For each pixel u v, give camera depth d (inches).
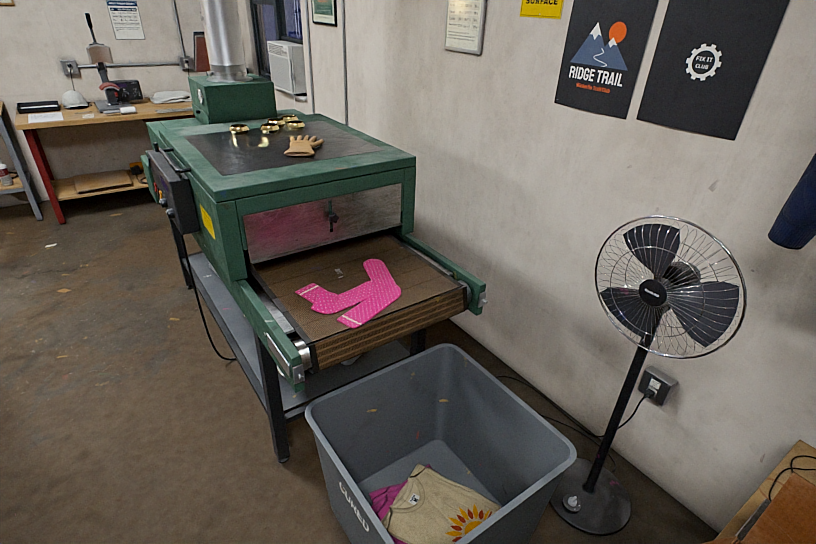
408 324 59.11
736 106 51.04
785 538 30.23
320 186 62.95
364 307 58.33
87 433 78.25
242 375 91.39
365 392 64.73
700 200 56.90
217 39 80.77
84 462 73.48
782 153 48.95
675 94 55.80
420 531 63.20
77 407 82.98
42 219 147.71
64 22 144.03
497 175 84.15
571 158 70.36
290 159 66.51
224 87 81.74
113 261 127.41
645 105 59.10
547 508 69.61
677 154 57.64
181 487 70.39
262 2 153.92
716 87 52.11
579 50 64.40
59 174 160.49
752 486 61.31
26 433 77.80
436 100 92.33
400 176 70.15
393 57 100.08
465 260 98.81
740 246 54.66
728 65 50.61
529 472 62.65
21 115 136.70
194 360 94.59
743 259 54.78
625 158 63.33
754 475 60.70
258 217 59.51
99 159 165.32
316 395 75.13
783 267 51.69
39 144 150.94
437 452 77.13
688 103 54.90
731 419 61.17
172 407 83.77
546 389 89.02
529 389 90.93
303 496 69.85
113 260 127.87
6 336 98.88
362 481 71.95
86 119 136.03
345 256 69.92
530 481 62.88
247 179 58.89
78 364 92.38
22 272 120.90
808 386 52.85
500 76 77.31
